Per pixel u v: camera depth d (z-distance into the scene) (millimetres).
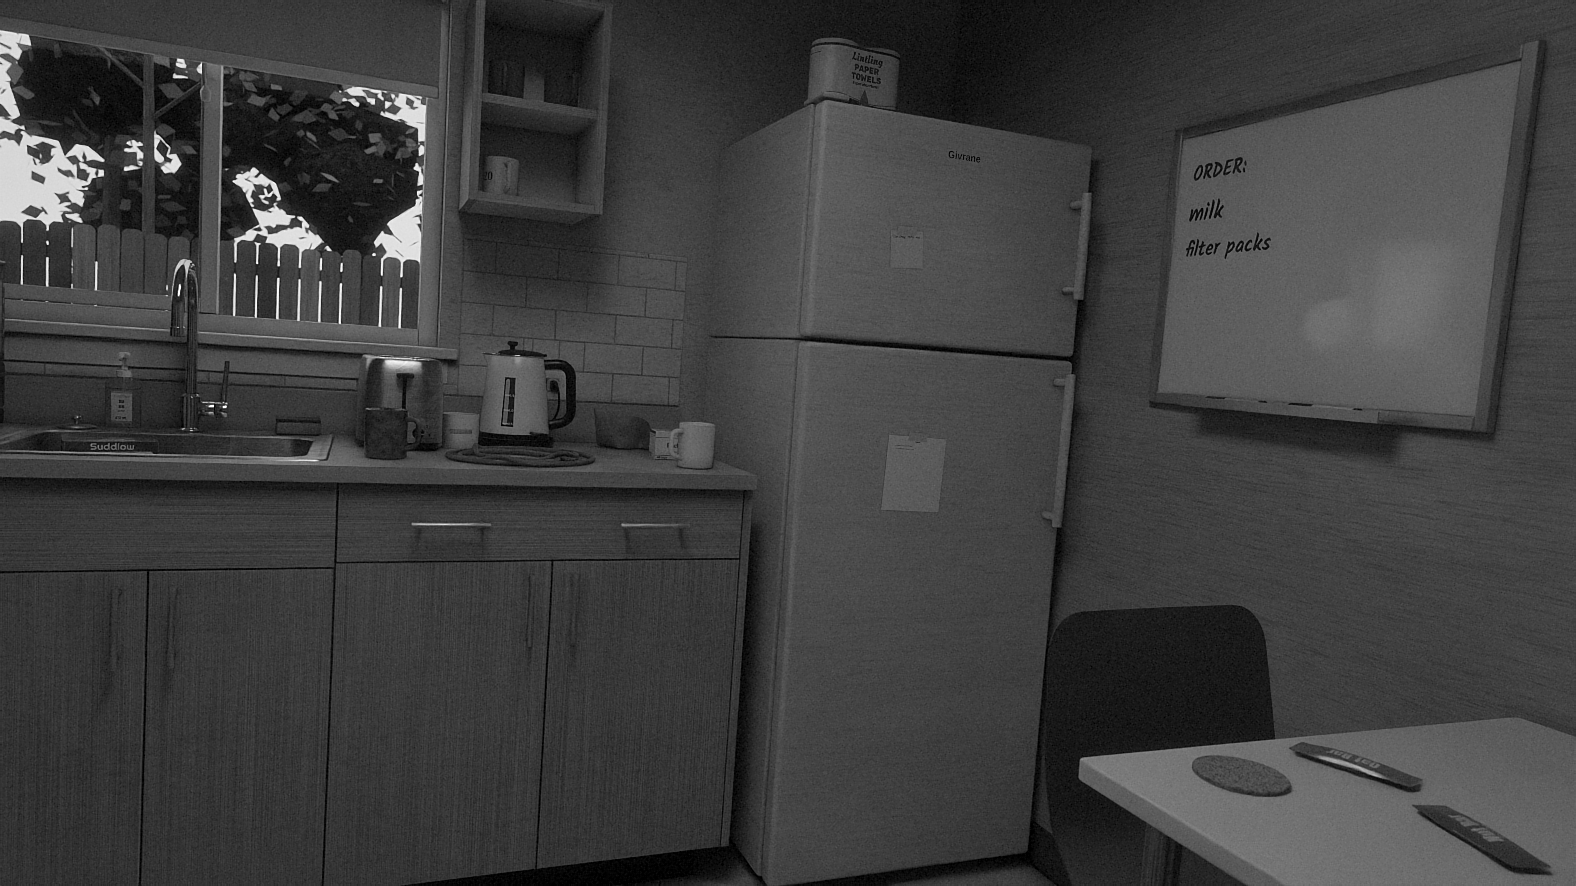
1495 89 1512
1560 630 1416
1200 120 2056
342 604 1901
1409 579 1618
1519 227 1479
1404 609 1624
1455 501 1555
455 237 2474
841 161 2082
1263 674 1641
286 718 1885
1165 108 2148
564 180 2541
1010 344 2276
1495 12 1528
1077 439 2373
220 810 1860
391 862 1981
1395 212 1649
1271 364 1861
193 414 2203
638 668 2126
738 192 2516
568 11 2312
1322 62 1799
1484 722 1421
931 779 2315
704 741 2197
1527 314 1469
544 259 2551
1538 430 1450
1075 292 2263
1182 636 1590
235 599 1834
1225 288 1966
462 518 1964
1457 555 1549
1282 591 1836
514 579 2013
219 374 2314
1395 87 1652
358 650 1919
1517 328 1481
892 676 2250
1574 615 1401
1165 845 1127
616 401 2654
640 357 2666
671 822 2188
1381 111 1678
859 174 2100
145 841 1821
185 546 1798
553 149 2524
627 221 2623
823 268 2091
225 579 1825
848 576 2184
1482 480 1519
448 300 2482
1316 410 1713
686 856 2297
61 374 2205
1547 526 1435
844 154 2083
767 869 2196
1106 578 2266
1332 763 1203
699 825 2213
